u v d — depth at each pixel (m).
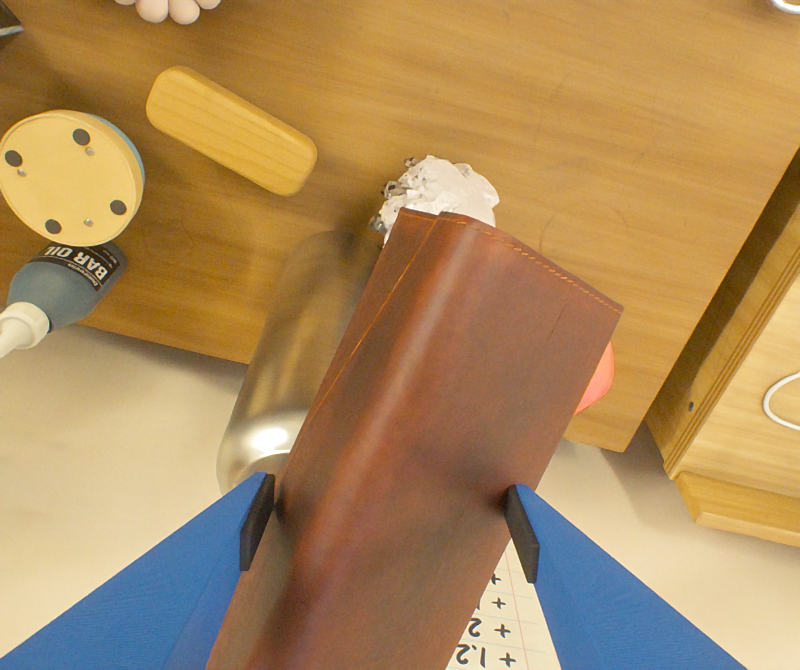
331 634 0.148
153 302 0.482
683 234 0.454
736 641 0.474
